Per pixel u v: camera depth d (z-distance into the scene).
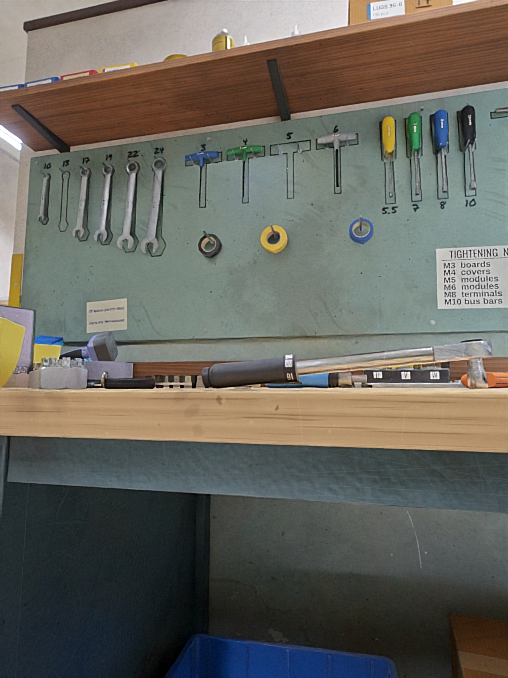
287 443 0.349
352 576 1.009
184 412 0.373
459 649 0.713
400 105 1.093
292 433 0.349
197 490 0.408
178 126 1.238
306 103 1.137
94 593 0.640
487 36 0.921
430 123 1.069
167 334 1.172
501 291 0.985
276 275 1.118
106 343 1.036
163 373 1.150
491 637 0.747
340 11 1.184
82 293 1.251
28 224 1.326
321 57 0.978
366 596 0.997
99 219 1.267
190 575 0.994
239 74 1.032
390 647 0.973
